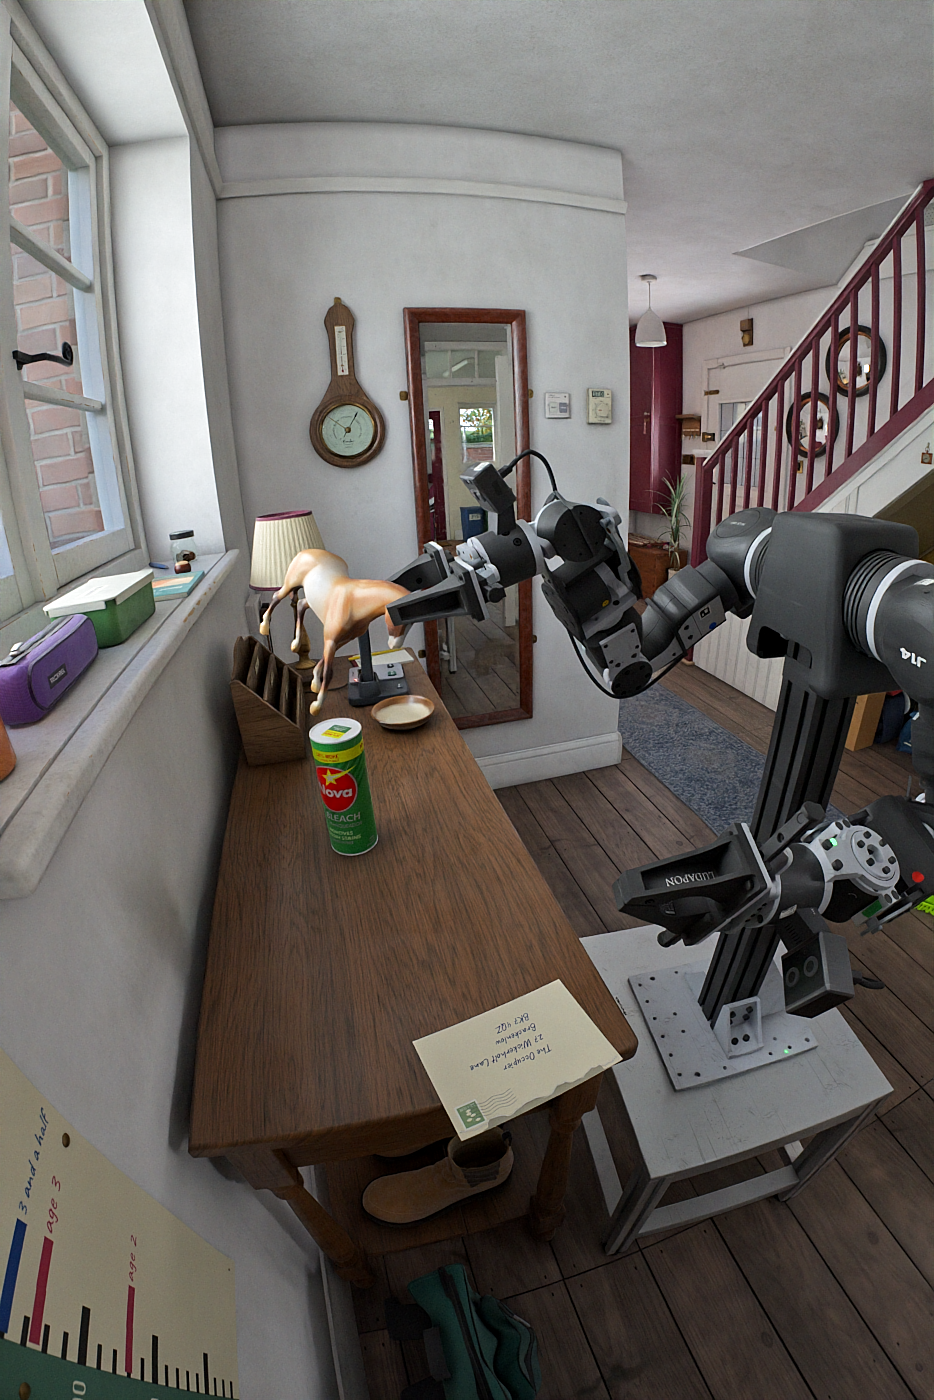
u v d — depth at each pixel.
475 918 0.623
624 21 0.825
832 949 0.285
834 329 1.893
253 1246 0.448
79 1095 0.276
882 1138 0.841
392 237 1.444
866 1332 0.509
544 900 0.643
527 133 1.379
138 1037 0.387
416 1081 0.435
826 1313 0.562
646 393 4.294
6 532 0.607
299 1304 0.498
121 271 0.953
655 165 1.545
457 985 0.535
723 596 0.630
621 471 1.925
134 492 1.122
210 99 1.031
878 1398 0.401
